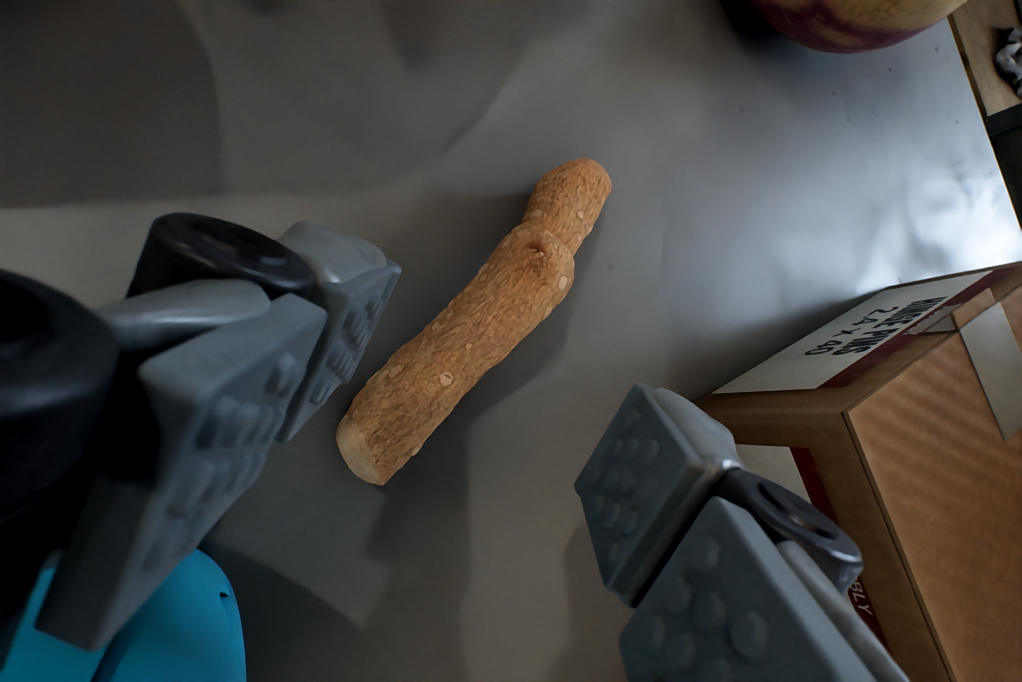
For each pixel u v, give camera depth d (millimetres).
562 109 176
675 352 180
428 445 143
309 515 129
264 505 126
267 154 137
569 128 176
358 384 138
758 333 196
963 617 132
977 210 266
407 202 150
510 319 126
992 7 1398
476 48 166
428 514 140
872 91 246
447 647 137
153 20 131
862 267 225
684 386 179
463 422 148
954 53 279
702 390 182
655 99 193
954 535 135
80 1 126
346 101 148
